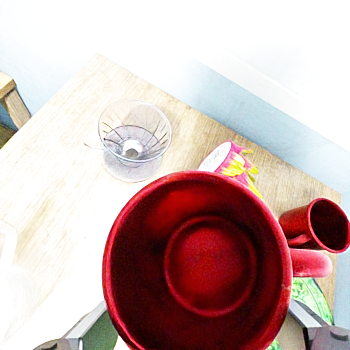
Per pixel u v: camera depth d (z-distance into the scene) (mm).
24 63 581
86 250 309
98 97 402
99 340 92
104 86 414
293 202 445
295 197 451
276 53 312
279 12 272
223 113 445
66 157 347
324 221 399
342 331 67
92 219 326
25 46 521
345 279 397
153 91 443
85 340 81
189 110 452
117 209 341
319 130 381
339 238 366
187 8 310
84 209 327
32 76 617
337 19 255
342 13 249
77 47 457
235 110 426
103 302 109
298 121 390
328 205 375
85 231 317
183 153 411
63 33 441
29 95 718
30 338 260
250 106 405
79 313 282
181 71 402
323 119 361
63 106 376
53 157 341
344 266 411
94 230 321
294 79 332
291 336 85
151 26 348
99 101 399
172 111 439
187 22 326
